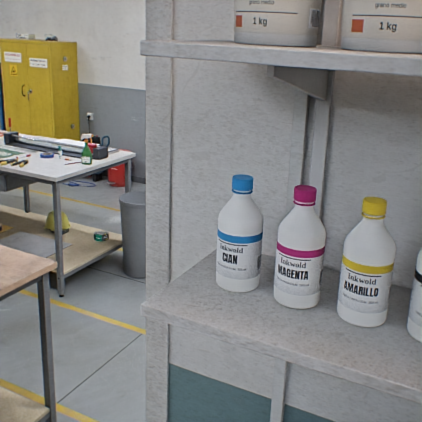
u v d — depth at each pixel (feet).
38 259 8.421
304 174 3.236
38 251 14.957
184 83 3.456
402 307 2.833
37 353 11.506
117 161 14.909
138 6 22.091
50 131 23.652
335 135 3.096
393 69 1.936
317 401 3.569
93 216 19.735
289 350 2.411
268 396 3.737
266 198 3.387
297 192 2.669
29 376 10.756
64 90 23.691
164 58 3.449
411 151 2.929
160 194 3.714
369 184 3.074
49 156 14.546
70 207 20.571
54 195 13.118
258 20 2.396
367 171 3.062
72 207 20.581
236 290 2.890
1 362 11.151
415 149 2.917
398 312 2.780
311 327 2.601
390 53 2.175
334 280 3.105
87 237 16.109
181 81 3.463
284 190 3.319
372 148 3.019
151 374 4.151
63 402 10.069
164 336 4.001
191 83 3.434
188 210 3.672
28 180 14.485
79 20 23.571
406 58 1.909
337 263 3.275
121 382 10.704
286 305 2.766
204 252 3.694
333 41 2.926
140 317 13.102
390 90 2.903
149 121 3.613
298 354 2.393
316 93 2.833
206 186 3.563
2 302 13.497
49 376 8.813
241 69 3.259
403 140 2.934
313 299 2.760
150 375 4.158
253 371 3.745
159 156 3.643
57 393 10.304
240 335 2.512
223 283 2.912
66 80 23.704
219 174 3.498
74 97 24.331
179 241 3.767
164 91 3.506
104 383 10.651
